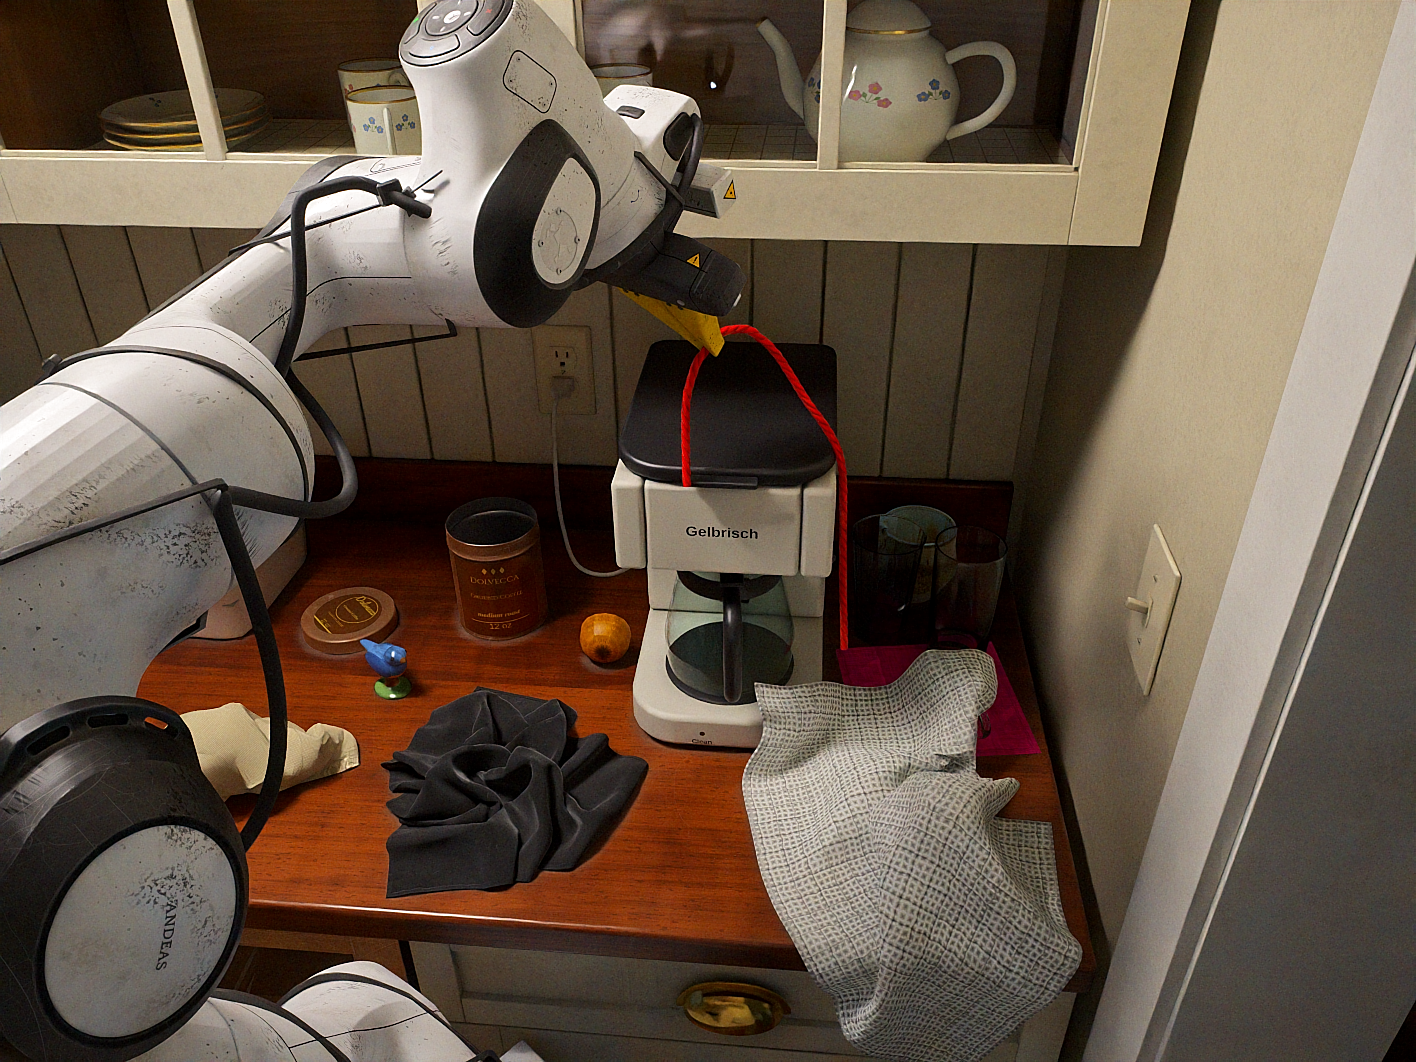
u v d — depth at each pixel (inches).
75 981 13.71
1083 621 42.42
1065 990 36.18
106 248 51.37
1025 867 38.59
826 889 37.96
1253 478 27.01
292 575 53.44
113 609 16.10
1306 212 24.74
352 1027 22.69
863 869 38.66
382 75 41.43
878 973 35.71
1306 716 24.53
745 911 37.40
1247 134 28.34
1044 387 51.07
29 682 15.30
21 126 39.57
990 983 35.89
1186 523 31.56
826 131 33.32
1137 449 36.51
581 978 40.51
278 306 23.85
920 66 36.48
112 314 53.21
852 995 37.30
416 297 24.66
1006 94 36.56
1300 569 23.02
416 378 53.51
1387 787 25.41
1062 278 48.23
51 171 36.34
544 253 23.97
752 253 48.97
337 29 44.79
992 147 41.42
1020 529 55.30
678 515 37.72
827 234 34.98
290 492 18.71
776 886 38.09
